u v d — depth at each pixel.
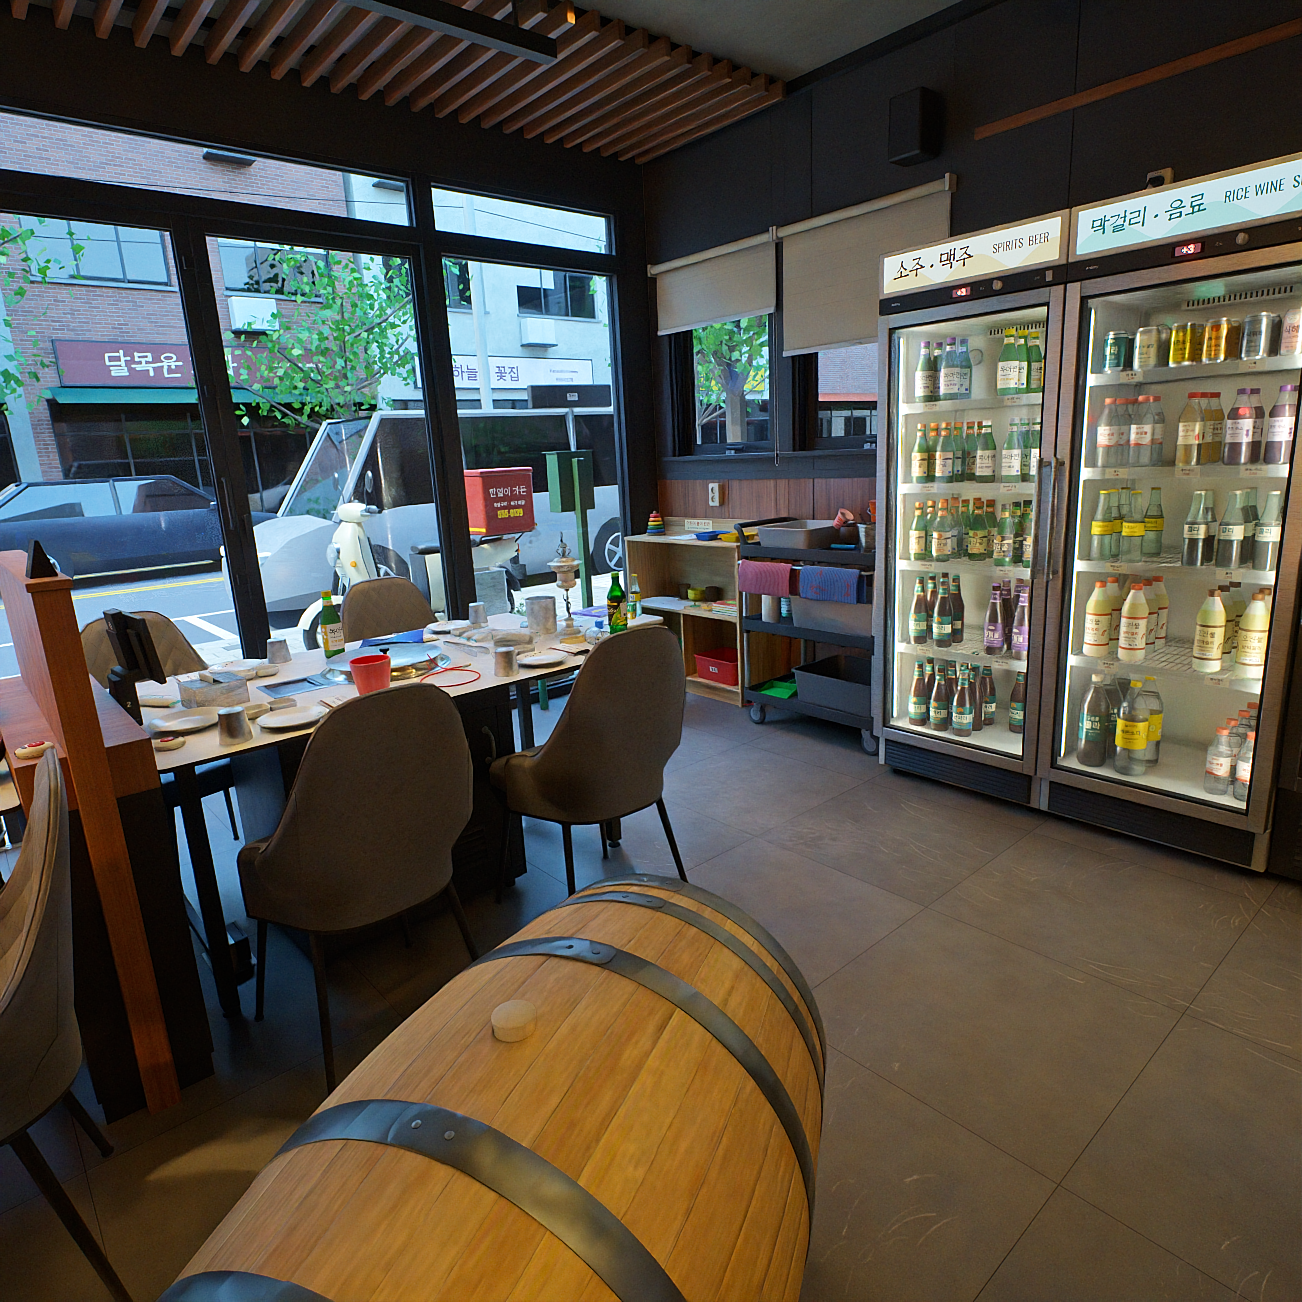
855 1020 1.941
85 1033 1.686
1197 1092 1.680
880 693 3.244
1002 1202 1.463
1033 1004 1.963
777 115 3.831
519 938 1.258
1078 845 2.699
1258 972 2.034
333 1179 0.826
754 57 3.462
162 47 3.051
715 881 2.595
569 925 1.247
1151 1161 1.528
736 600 4.177
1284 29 2.456
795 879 2.581
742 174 4.042
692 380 4.727
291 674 2.468
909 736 3.182
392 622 3.270
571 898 1.427
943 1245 1.391
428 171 3.764
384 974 2.211
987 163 3.176
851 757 3.549
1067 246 2.442
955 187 3.274
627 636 2.052
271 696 2.231
